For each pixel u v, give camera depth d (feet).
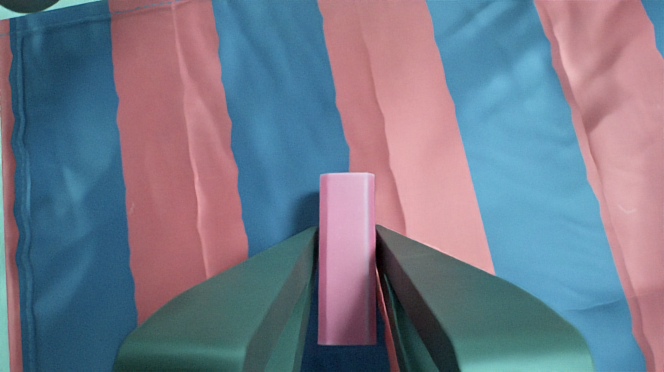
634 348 0.465
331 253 0.419
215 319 0.264
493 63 0.534
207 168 0.518
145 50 0.550
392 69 0.536
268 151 0.520
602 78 0.527
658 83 0.524
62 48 0.555
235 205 0.508
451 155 0.513
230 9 0.559
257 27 0.553
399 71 0.535
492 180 0.506
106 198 0.515
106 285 0.495
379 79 0.534
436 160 0.512
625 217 0.493
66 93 0.543
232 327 0.255
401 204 0.504
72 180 0.520
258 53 0.546
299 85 0.536
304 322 0.407
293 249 0.394
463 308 0.268
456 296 0.285
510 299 0.275
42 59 0.553
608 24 0.540
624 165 0.505
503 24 0.544
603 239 0.489
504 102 0.524
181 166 0.519
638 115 0.516
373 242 0.425
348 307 0.409
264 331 0.270
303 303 0.403
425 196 0.504
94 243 0.505
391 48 0.542
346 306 0.409
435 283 0.307
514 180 0.505
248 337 0.244
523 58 0.535
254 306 0.282
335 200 0.429
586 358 0.224
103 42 0.555
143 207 0.511
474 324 0.248
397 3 0.554
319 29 0.550
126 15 0.561
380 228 0.451
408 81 0.533
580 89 0.524
